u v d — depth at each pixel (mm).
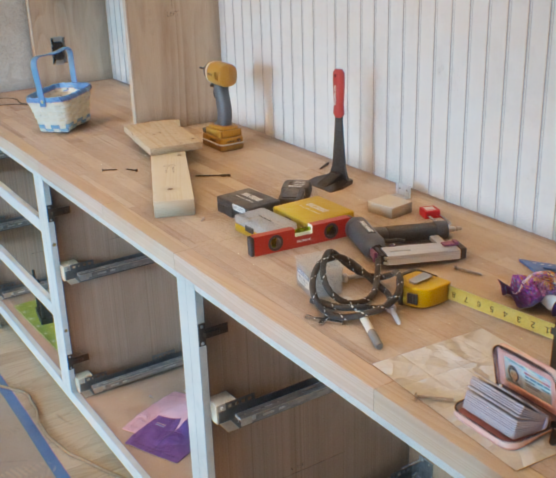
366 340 1332
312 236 1701
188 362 1816
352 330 1364
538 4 1589
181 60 2563
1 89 3210
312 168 2186
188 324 1771
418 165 1975
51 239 2493
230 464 1923
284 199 1878
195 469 1923
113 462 2584
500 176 1767
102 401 2621
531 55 1630
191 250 1698
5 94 3171
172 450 2371
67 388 2705
